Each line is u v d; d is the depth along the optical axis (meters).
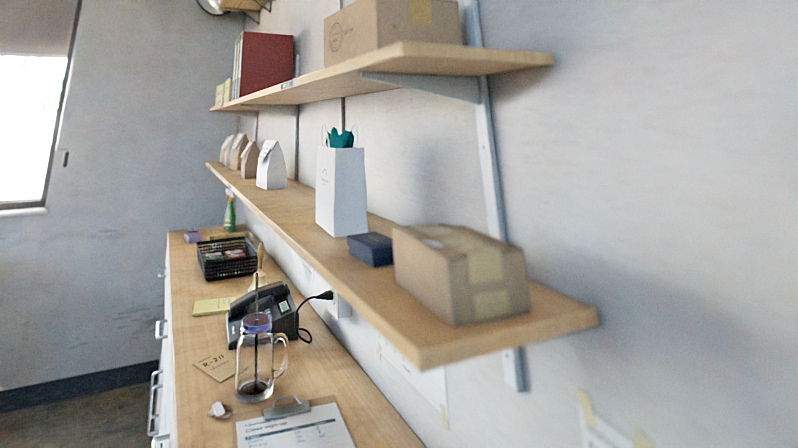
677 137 0.454
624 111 0.509
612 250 0.506
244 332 0.951
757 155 0.392
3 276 2.347
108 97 2.793
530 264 0.612
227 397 0.926
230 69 3.154
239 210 2.739
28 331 2.323
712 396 0.405
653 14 0.490
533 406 0.584
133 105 2.837
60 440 2.001
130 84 2.866
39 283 2.397
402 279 0.573
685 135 0.447
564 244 0.565
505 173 0.673
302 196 1.280
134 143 2.776
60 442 1.989
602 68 0.541
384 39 0.662
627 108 0.506
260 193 1.342
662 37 0.478
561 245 0.569
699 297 0.422
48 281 2.415
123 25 2.954
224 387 0.961
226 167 2.151
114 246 2.579
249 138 2.673
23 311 2.338
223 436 0.810
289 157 1.804
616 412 0.483
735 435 0.387
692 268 0.430
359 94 1.168
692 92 0.445
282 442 0.788
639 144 0.489
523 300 0.491
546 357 0.573
